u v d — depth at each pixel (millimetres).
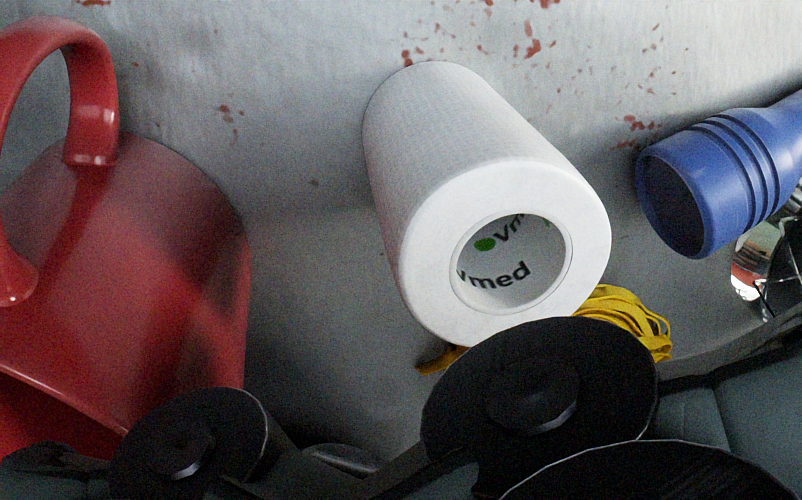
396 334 163
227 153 133
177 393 61
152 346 64
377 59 151
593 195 102
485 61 166
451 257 90
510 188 93
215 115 130
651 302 215
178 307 79
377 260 158
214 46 128
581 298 104
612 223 198
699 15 203
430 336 169
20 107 100
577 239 101
